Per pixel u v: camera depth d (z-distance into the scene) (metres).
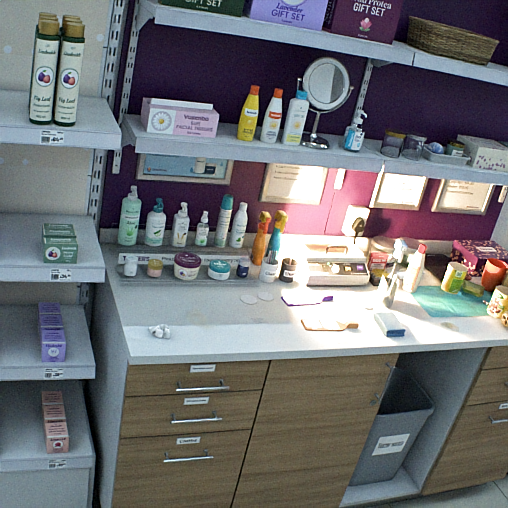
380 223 2.626
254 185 2.348
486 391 2.346
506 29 2.376
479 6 2.289
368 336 2.047
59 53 1.608
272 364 1.905
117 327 1.884
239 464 2.075
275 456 2.114
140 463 1.927
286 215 2.289
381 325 2.096
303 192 2.426
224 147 1.953
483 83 2.463
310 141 2.115
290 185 2.392
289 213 2.456
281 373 1.935
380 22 1.998
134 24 1.918
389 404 2.678
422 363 2.584
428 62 2.038
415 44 2.151
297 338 1.954
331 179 2.445
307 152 2.056
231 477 2.095
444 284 2.458
